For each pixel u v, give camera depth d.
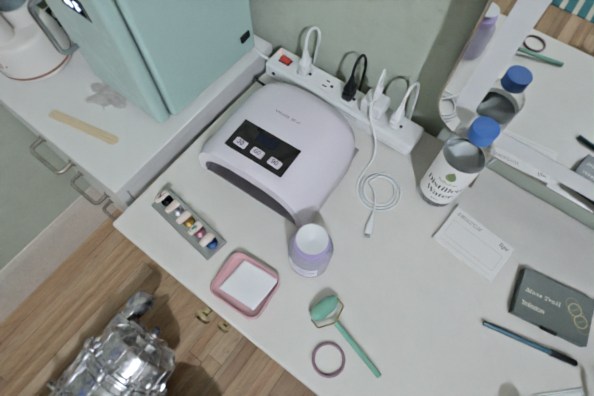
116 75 0.576
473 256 0.548
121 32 0.461
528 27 0.374
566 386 0.482
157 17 0.492
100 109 0.662
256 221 0.576
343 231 0.570
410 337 0.507
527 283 0.524
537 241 0.565
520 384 0.483
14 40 0.629
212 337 1.210
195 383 1.154
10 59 0.633
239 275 0.536
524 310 0.509
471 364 0.493
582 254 0.557
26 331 1.211
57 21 0.747
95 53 0.560
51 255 1.242
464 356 0.497
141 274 1.294
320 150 0.537
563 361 0.489
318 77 0.654
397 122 0.592
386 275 0.543
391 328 0.512
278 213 0.576
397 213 0.583
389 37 0.572
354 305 0.525
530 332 0.510
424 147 0.633
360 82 0.655
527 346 0.503
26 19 0.635
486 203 0.591
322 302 0.507
